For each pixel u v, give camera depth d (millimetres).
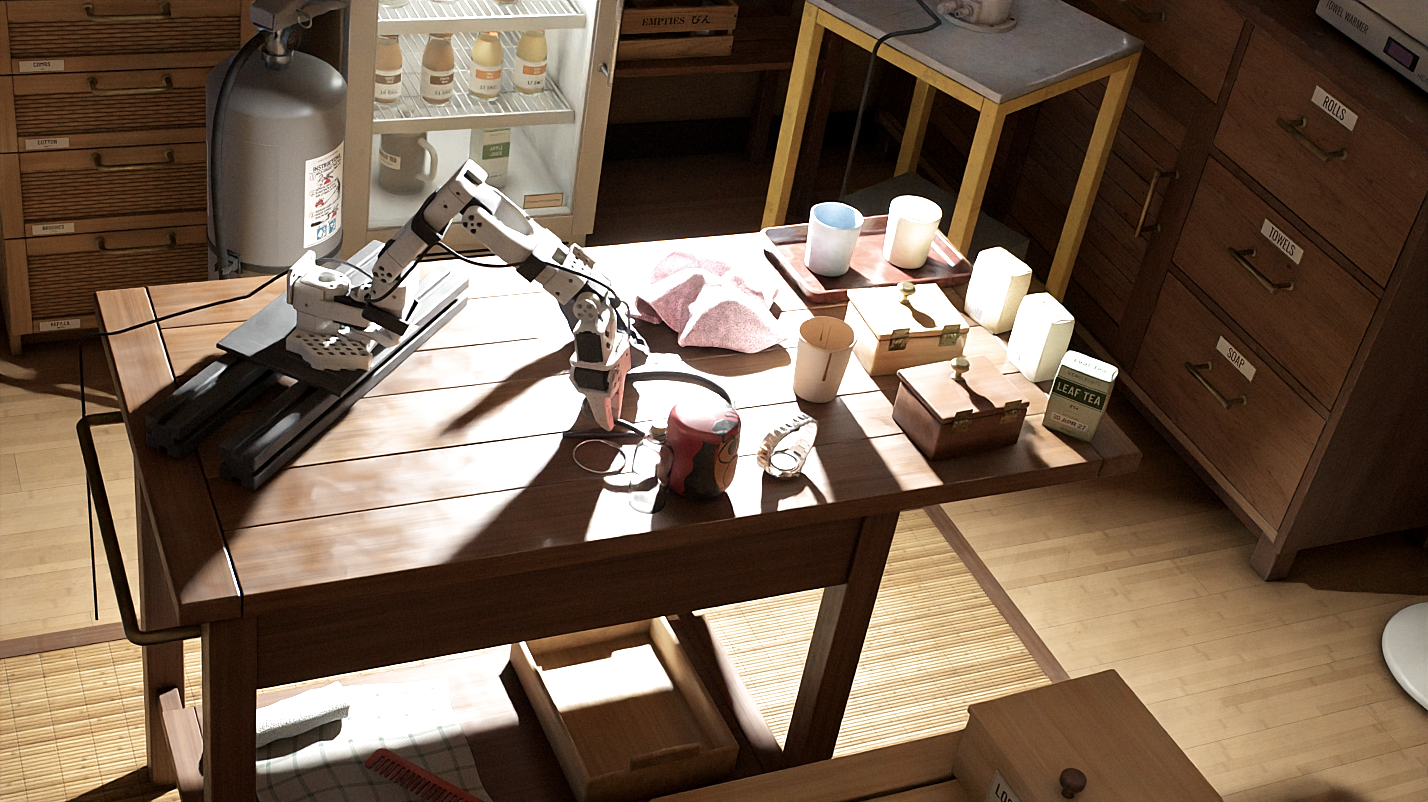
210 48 2810
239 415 1827
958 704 2711
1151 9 3138
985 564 2984
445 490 1786
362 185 3065
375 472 1790
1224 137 3008
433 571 1700
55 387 2962
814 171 3755
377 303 1806
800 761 2170
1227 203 3021
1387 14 2727
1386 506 3056
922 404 1952
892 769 1993
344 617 1732
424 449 1832
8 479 2767
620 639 2409
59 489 2768
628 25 3404
